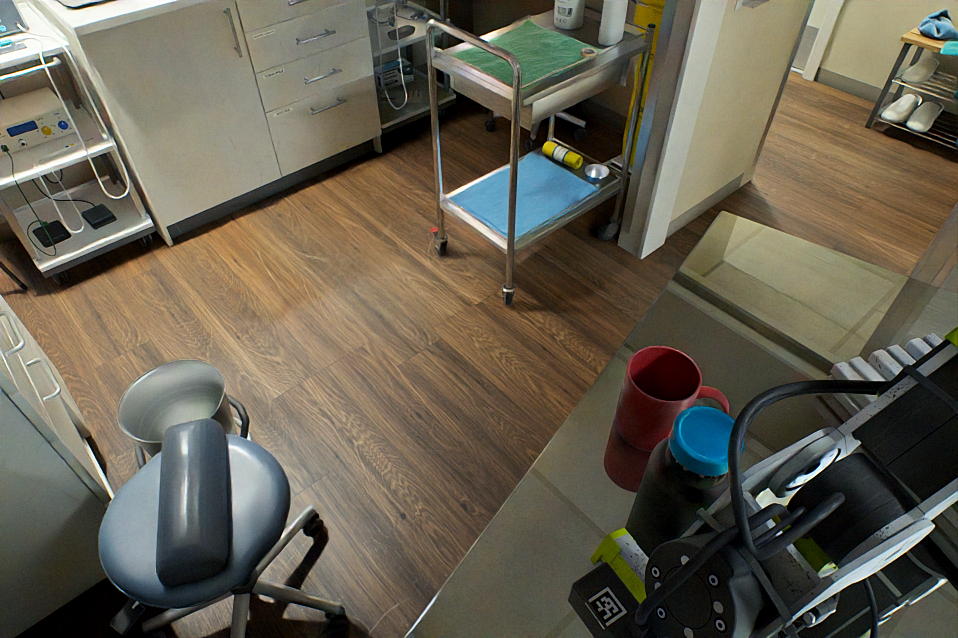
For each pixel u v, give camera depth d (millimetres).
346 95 2716
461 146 3076
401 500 1783
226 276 2440
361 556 1672
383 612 1573
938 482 344
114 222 2470
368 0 3100
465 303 2326
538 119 1880
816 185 2823
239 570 1176
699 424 518
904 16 3054
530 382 2069
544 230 2188
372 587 1616
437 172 2217
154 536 1211
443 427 1951
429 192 2813
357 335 2220
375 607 1582
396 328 2242
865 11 3167
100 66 2042
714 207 2717
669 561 375
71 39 2022
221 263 2493
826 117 3237
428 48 1908
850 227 2614
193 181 2465
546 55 1932
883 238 2563
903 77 2937
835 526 356
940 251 1676
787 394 401
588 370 2102
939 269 1700
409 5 3096
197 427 1294
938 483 343
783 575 359
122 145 2258
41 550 1362
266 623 1558
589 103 3234
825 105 3323
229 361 2143
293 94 2548
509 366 2117
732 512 386
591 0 2926
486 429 1944
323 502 1781
